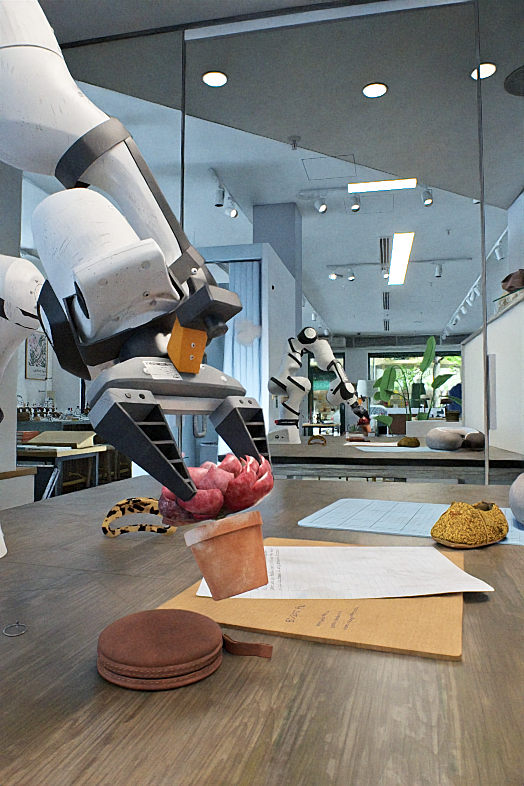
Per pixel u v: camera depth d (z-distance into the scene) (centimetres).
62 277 45.9
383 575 60.1
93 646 43.8
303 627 46.9
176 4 194.9
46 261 47.2
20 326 67.7
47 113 50.4
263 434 45.5
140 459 35.6
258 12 198.8
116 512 81.8
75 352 51.5
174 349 41.5
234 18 200.7
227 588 36.7
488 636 45.8
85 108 52.7
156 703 35.2
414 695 36.2
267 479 38.0
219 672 39.6
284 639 45.4
